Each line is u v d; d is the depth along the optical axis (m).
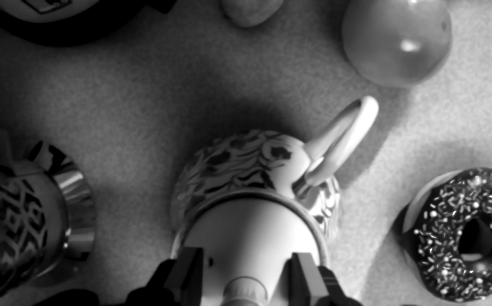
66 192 0.281
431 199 0.251
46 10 0.234
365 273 0.291
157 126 0.290
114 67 0.289
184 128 0.290
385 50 0.213
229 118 0.288
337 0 0.281
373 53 0.219
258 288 0.122
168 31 0.286
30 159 0.279
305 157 0.231
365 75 0.241
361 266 0.291
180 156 0.291
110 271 0.298
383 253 0.289
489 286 0.242
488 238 0.259
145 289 0.091
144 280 0.297
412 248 0.253
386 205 0.287
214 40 0.286
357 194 0.288
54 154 0.288
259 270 0.130
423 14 0.202
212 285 0.132
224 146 0.234
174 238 0.158
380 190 0.287
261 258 0.132
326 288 0.111
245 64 0.286
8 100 0.294
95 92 0.291
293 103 0.286
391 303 0.291
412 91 0.282
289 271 0.135
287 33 0.283
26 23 0.259
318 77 0.284
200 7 0.285
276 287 0.130
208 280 0.133
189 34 0.286
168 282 0.101
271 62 0.285
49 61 0.291
